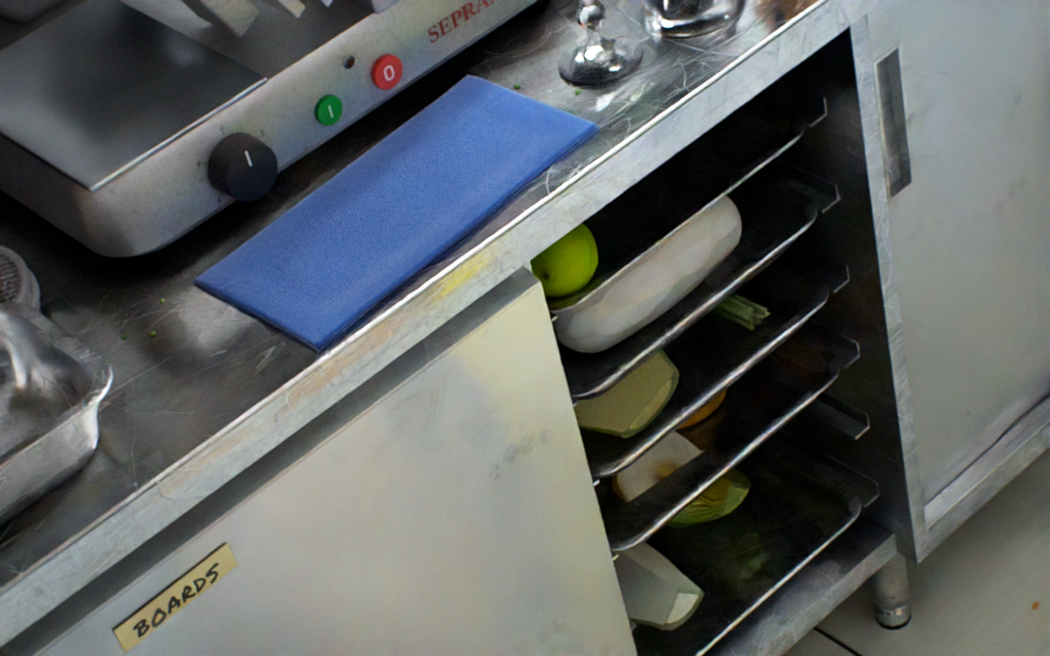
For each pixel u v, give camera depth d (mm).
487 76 1724
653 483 2041
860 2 1739
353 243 1583
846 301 2033
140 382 1514
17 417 1511
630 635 1921
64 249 1659
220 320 1550
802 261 2041
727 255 1938
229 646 1582
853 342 2061
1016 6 1983
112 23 1720
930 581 2367
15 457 1377
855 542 2214
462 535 1711
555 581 1816
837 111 1873
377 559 1654
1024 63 2028
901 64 1900
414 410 1617
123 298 1595
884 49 1876
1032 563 2358
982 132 2027
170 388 1502
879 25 1858
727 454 2053
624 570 2133
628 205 1869
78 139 1598
